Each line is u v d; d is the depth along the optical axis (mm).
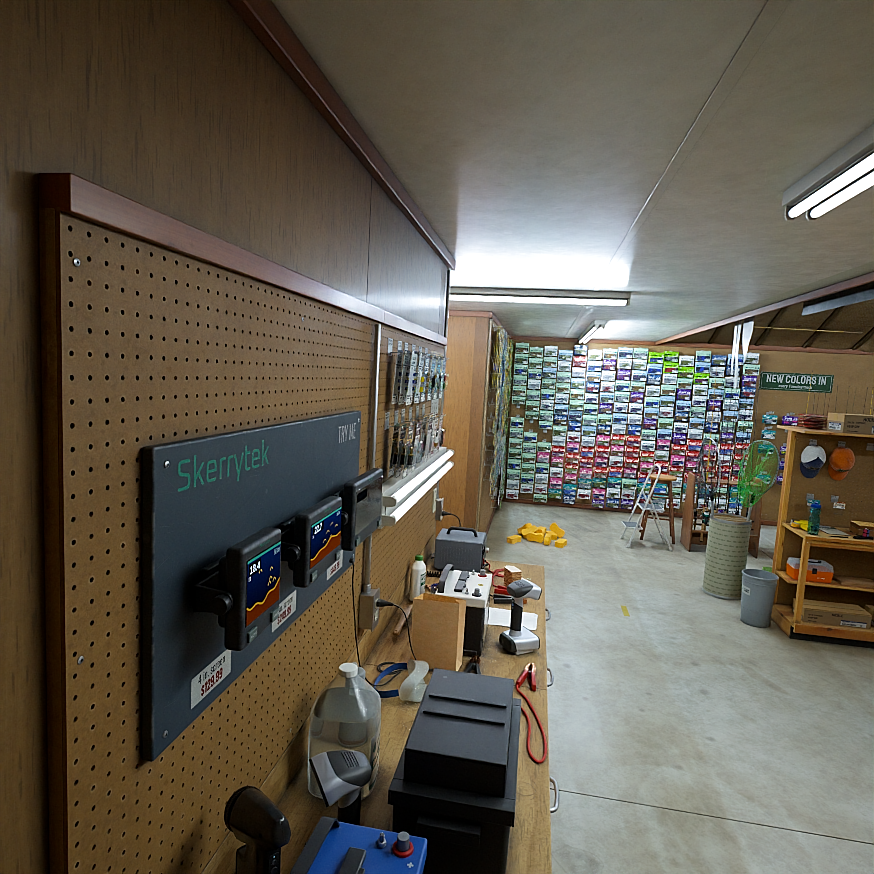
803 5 906
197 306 828
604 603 4875
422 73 1174
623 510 8343
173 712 804
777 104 1223
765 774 2812
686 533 6671
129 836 759
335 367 1395
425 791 1020
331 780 1005
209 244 821
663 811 2531
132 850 767
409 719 1584
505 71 1149
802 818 2534
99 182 664
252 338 986
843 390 7709
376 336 1673
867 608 4470
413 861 880
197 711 865
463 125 1409
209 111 863
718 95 1191
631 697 3437
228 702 994
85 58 632
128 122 702
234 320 925
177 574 790
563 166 1643
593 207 2015
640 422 8115
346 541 1301
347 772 1023
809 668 3919
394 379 1854
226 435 892
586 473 8269
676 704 3387
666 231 2277
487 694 1229
